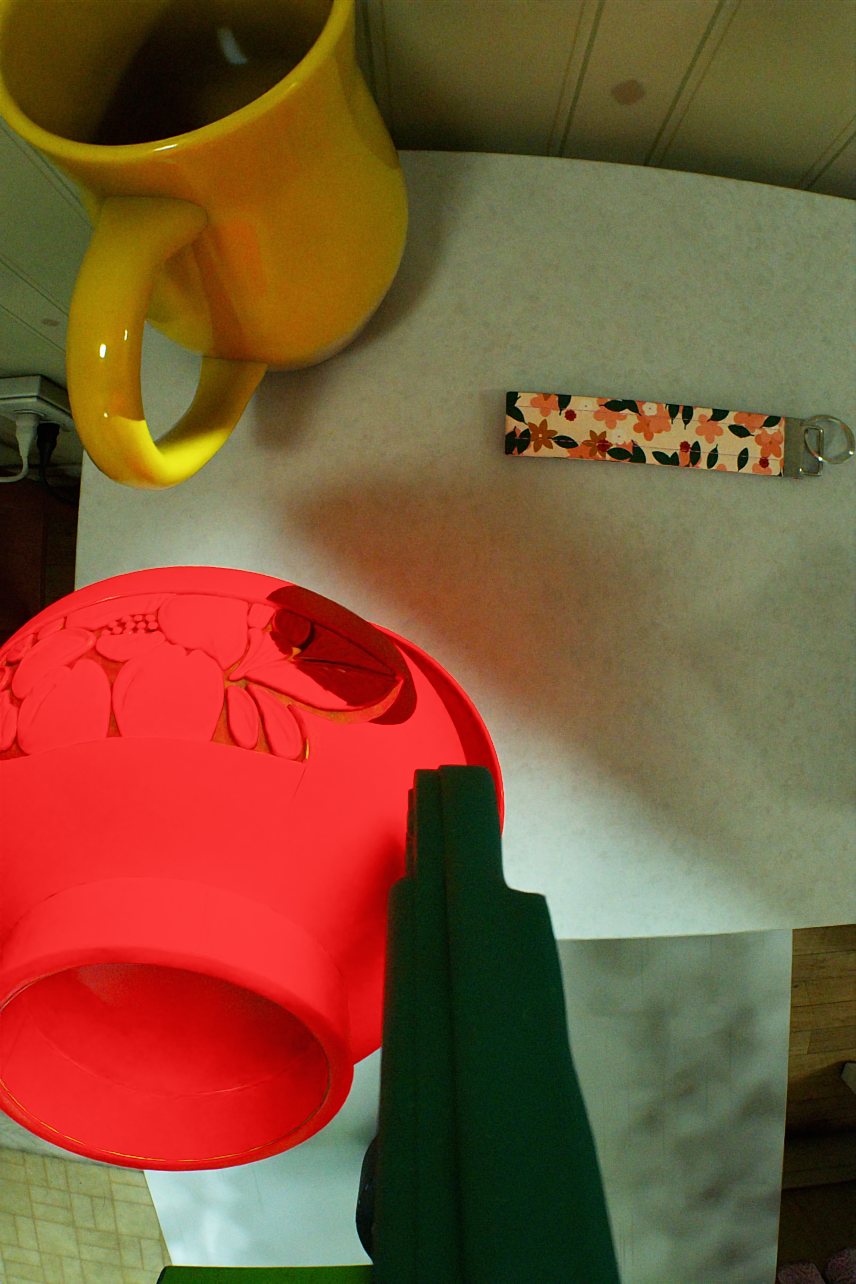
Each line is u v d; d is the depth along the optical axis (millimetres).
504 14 190
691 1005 435
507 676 255
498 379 252
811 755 255
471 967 56
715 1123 438
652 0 178
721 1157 439
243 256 154
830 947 1066
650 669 255
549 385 252
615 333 251
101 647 97
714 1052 436
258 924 83
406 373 252
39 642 101
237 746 92
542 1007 53
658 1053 436
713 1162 439
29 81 121
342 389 253
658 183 249
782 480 252
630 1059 436
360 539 254
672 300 251
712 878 257
